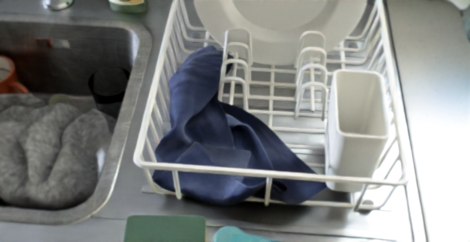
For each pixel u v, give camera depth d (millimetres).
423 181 754
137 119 832
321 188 729
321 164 756
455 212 722
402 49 934
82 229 707
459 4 926
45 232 704
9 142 916
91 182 868
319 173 767
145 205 732
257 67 907
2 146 905
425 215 719
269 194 688
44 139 895
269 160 750
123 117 832
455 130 816
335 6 825
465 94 865
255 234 705
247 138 771
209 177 734
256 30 869
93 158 907
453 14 998
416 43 945
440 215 719
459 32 965
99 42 1002
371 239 703
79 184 859
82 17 990
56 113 963
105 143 883
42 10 1005
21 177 851
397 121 701
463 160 779
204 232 670
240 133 783
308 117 838
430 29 970
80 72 1053
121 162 779
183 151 767
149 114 707
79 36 996
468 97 861
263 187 702
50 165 875
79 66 1043
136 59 919
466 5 926
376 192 749
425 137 806
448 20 987
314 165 756
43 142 891
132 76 892
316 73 876
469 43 946
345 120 771
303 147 777
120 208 729
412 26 975
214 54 838
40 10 1005
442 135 809
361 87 727
